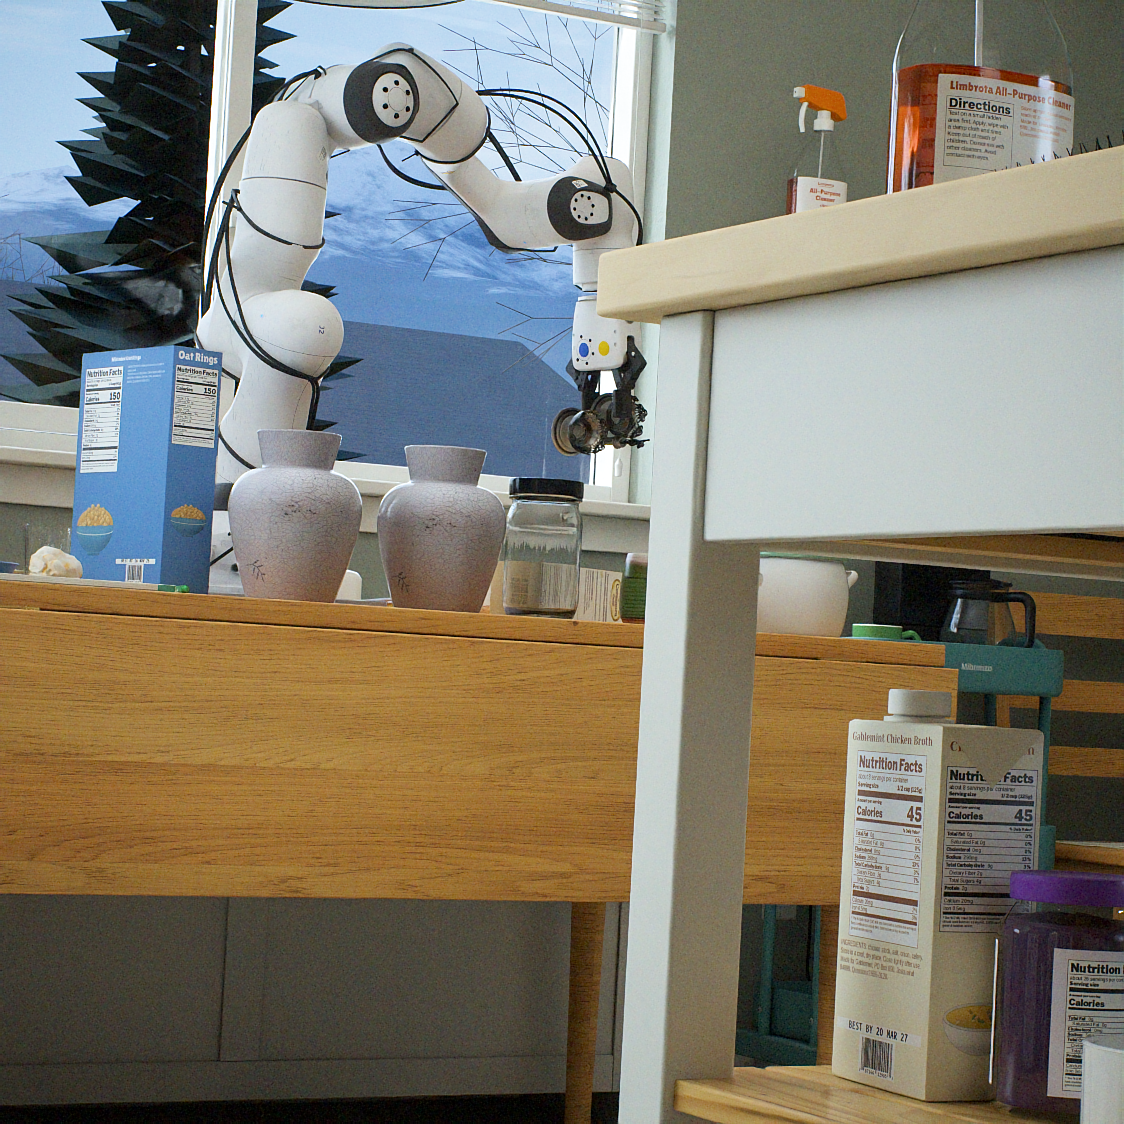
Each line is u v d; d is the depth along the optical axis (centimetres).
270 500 329.6
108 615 313.6
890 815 149.9
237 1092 407.7
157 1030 402.7
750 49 501.6
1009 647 476.2
